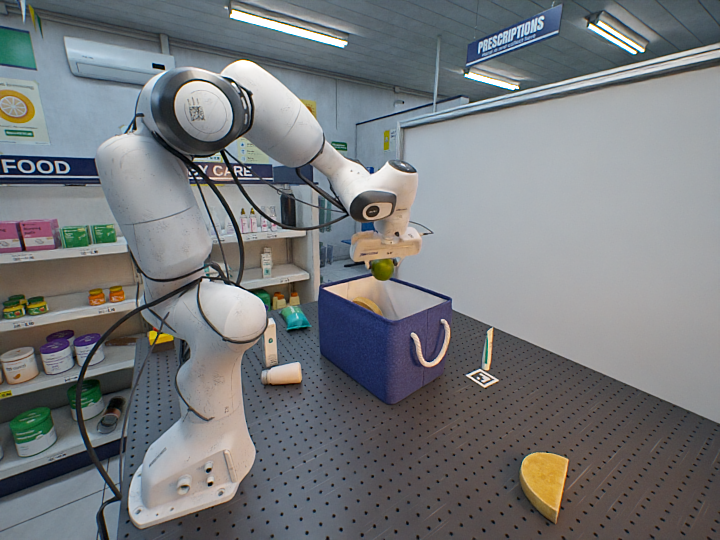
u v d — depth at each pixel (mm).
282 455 653
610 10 2915
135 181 401
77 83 3184
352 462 637
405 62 4203
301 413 771
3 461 1317
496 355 1034
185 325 499
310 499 563
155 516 524
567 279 990
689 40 3519
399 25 3212
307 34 3417
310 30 3212
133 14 3024
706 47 674
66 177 1473
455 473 614
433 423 741
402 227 773
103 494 1332
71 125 3223
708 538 506
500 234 1166
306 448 670
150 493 528
